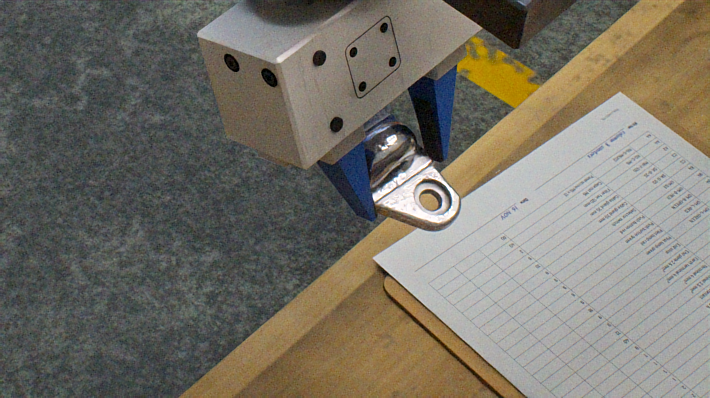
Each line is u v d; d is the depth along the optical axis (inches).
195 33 98.01
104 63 96.25
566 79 46.24
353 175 30.36
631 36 47.41
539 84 95.76
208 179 90.57
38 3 99.46
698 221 42.72
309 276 86.33
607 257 41.92
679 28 47.66
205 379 39.48
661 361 39.86
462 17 30.39
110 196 89.66
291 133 28.32
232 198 89.72
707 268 41.73
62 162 91.20
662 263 41.82
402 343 40.26
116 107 93.98
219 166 91.21
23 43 97.21
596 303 40.97
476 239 42.22
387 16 29.07
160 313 84.61
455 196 31.99
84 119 93.33
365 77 29.05
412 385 39.47
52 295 85.24
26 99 94.26
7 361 82.52
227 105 29.27
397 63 29.51
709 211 42.94
